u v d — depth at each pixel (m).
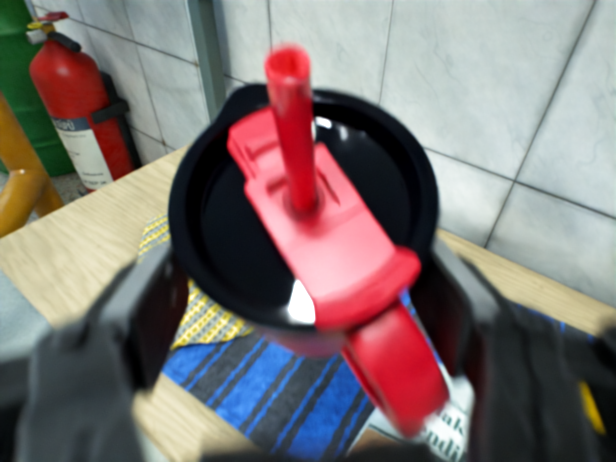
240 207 0.109
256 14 0.610
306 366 0.415
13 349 1.094
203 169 0.109
